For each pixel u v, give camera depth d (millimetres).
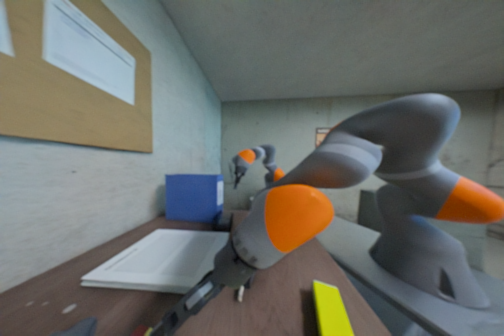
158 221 587
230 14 737
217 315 220
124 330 198
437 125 224
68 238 375
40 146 324
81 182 399
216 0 675
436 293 340
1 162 275
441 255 352
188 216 586
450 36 846
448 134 237
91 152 421
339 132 317
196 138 1099
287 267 326
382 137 281
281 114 1652
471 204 301
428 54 981
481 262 939
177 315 146
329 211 198
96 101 410
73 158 381
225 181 1774
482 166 1447
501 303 326
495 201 294
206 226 544
